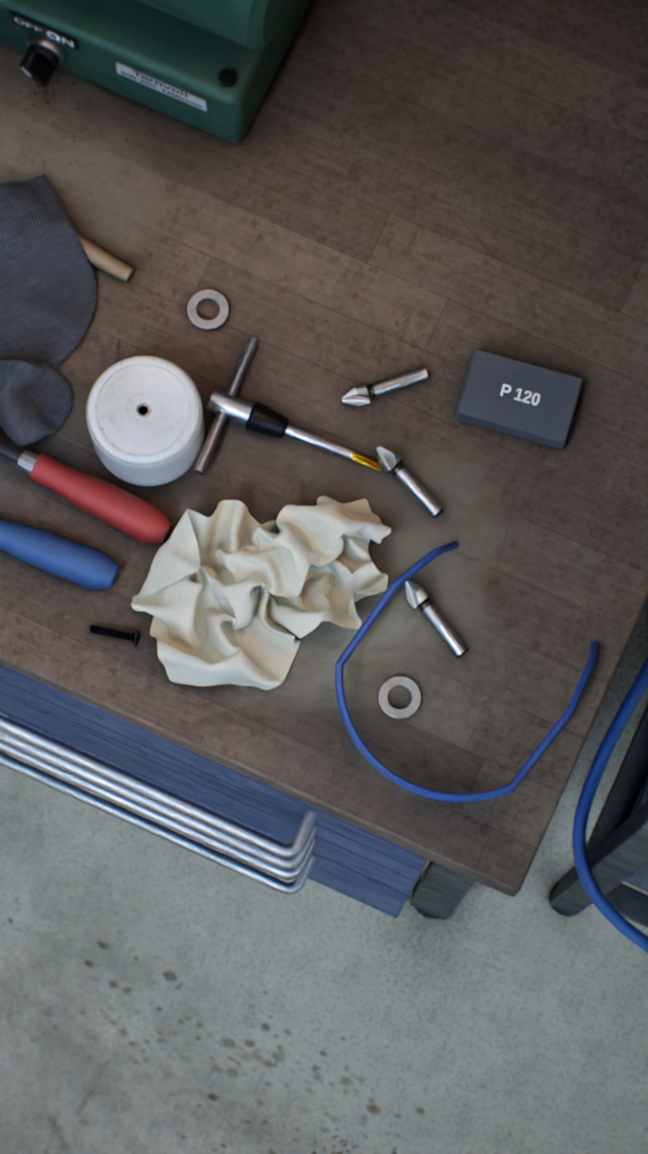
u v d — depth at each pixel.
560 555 1.838
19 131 1.899
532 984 2.668
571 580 1.834
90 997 2.663
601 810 2.536
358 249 1.882
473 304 1.874
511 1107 2.643
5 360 1.845
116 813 2.190
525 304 1.875
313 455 1.851
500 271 1.879
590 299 1.876
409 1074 2.649
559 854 2.695
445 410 1.858
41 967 2.669
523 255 1.882
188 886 2.686
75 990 2.664
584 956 2.674
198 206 1.888
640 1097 2.646
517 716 1.814
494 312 1.873
